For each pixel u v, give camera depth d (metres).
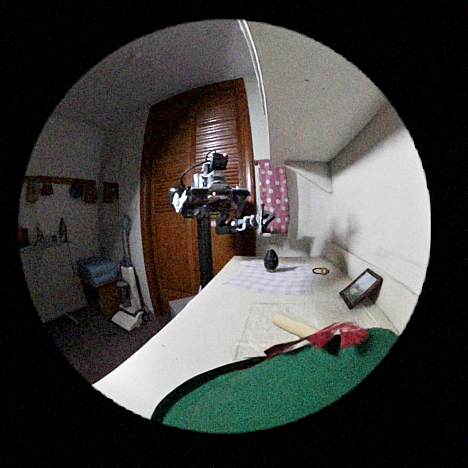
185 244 1.350
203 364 0.157
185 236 1.345
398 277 0.146
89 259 1.377
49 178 0.825
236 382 0.070
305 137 0.368
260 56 0.116
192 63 0.815
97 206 1.656
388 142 0.147
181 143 1.299
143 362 0.141
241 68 0.916
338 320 0.204
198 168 1.270
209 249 0.921
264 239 1.092
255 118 1.032
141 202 1.368
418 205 0.094
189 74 0.969
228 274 0.525
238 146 1.151
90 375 0.347
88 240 1.509
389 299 0.150
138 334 1.087
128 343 0.925
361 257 0.326
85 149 1.304
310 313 0.253
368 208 0.291
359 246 0.343
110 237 1.592
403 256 0.141
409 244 0.124
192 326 0.249
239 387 0.059
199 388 0.110
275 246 1.073
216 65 0.874
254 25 0.051
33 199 0.600
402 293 0.112
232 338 0.216
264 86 0.189
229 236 1.229
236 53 0.708
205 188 0.382
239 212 0.363
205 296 0.372
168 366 0.145
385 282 0.181
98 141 1.485
